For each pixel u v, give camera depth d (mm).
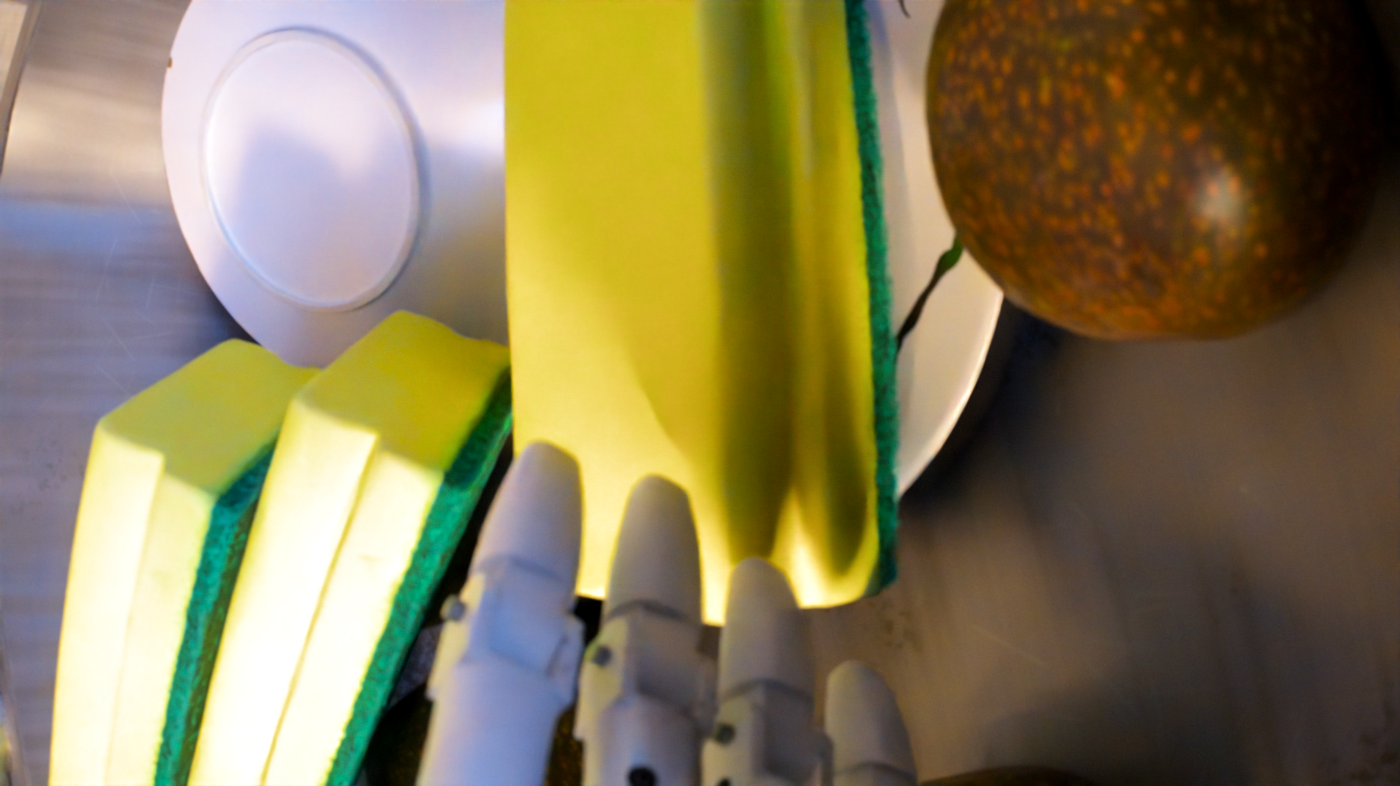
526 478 135
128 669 182
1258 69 94
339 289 282
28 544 269
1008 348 202
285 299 288
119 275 323
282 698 197
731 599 152
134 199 329
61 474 285
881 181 186
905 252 193
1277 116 95
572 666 113
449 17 243
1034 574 196
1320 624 152
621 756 108
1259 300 108
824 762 126
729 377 166
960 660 207
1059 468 193
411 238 264
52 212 305
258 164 272
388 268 274
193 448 182
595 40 188
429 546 179
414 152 252
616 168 184
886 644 220
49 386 291
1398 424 143
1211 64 96
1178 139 99
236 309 314
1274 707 157
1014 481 200
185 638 179
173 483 170
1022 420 199
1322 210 99
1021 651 197
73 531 282
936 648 211
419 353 221
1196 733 167
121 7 265
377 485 176
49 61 274
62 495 283
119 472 173
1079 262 115
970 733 203
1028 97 111
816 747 128
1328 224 101
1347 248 107
